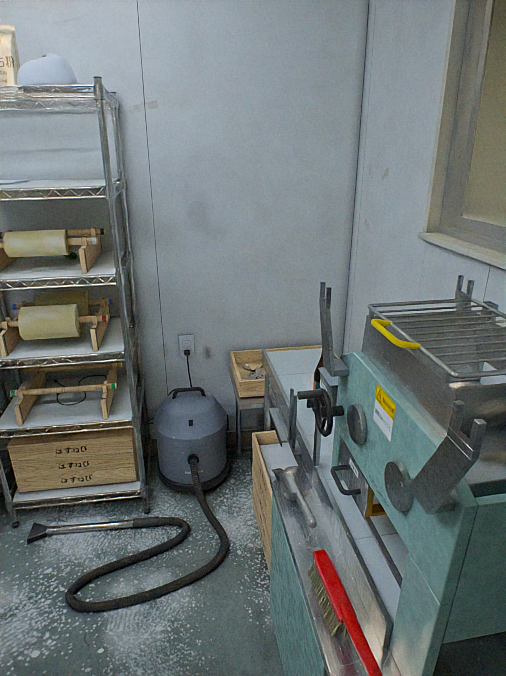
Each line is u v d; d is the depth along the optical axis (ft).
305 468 4.319
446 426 2.077
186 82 5.815
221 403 7.686
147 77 5.726
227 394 7.638
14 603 5.229
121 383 6.853
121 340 5.891
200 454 6.584
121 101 5.783
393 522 2.560
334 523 3.518
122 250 6.421
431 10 4.431
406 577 2.433
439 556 2.086
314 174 6.502
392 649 2.660
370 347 2.882
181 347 7.149
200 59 5.741
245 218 6.588
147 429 7.503
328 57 5.955
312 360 6.073
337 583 2.913
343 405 3.279
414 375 2.345
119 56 5.591
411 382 2.381
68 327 5.492
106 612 5.141
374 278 6.230
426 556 2.206
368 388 2.807
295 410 4.289
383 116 5.631
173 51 5.661
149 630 4.944
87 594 5.355
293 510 3.789
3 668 4.543
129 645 4.786
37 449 6.072
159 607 5.202
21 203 6.051
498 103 4.000
